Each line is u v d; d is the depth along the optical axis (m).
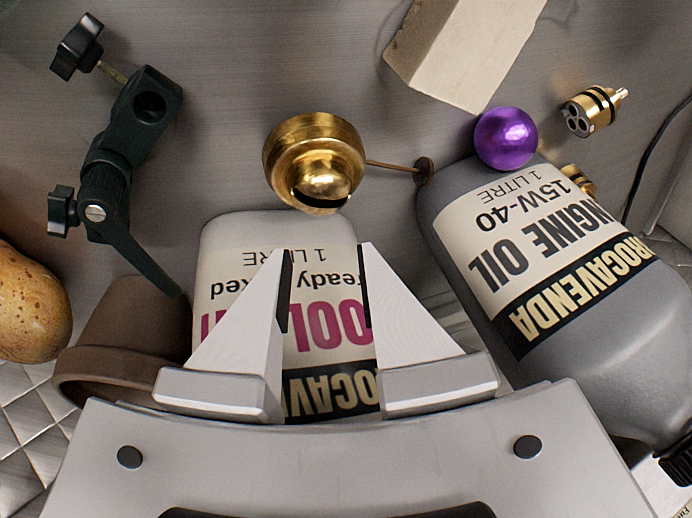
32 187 0.149
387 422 0.053
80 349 0.101
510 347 0.120
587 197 0.190
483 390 0.056
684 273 0.330
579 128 0.247
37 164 0.149
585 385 0.086
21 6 0.132
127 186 0.136
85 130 0.157
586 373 0.090
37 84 0.142
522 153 0.201
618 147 0.316
